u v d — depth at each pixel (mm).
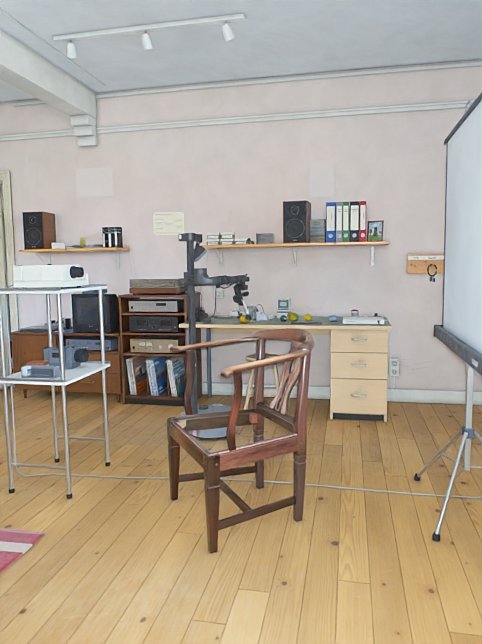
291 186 4410
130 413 4173
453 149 2588
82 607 1790
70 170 4811
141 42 3626
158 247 4714
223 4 3111
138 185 4690
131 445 3425
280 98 4351
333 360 3858
